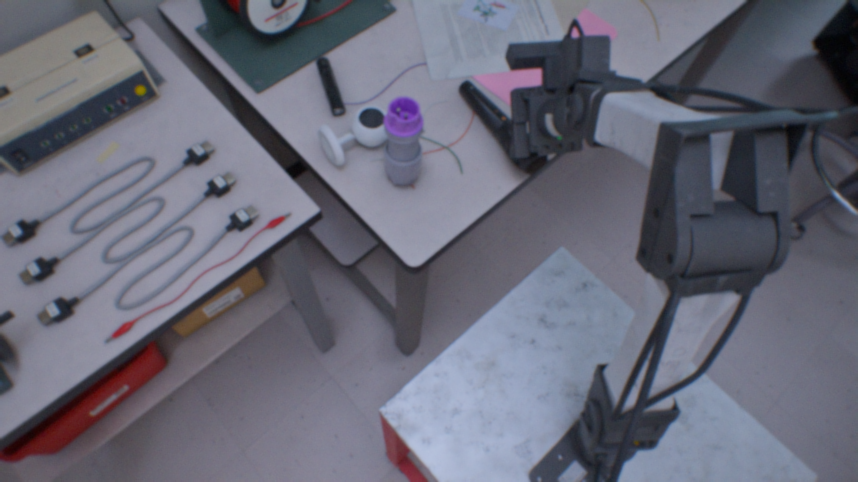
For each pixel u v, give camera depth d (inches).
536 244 69.43
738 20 58.76
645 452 27.86
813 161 66.54
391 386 60.93
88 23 35.54
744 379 62.62
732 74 83.52
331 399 60.08
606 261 68.70
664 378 20.61
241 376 60.86
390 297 65.60
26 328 30.01
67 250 31.73
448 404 28.59
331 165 35.43
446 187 34.97
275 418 59.00
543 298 31.41
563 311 31.10
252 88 37.81
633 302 66.36
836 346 64.75
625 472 27.41
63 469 48.20
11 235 31.82
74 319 30.33
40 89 33.01
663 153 16.52
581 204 72.30
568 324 30.76
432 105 37.91
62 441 47.58
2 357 27.43
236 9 37.69
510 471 27.25
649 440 24.87
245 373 61.02
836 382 62.82
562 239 69.88
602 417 23.57
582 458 27.26
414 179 34.54
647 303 19.74
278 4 36.92
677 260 16.15
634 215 71.82
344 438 58.33
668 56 40.73
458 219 33.96
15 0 34.81
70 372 29.04
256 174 34.93
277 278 56.89
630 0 43.30
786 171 16.20
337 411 59.54
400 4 42.23
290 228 33.29
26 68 33.70
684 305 17.76
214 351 53.29
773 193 16.17
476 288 66.49
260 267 57.38
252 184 34.59
